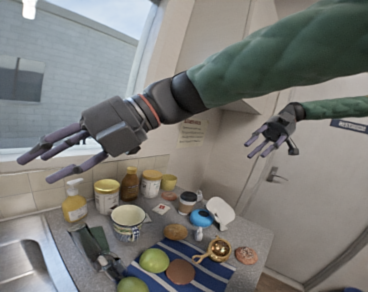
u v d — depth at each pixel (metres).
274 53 0.089
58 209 0.408
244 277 0.284
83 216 0.404
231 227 0.494
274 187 0.976
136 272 0.268
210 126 1.035
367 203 0.604
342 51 0.062
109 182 0.475
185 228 0.429
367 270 0.494
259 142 0.962
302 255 0.820
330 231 0.725
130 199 0.556
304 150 0.847
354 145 0.659
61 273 0.213
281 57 0.089
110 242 0.342
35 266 0.277
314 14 0.061
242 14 0.395
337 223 0.704
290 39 0.078
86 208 0.416
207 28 0.486
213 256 0.349
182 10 0.488
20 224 0.294
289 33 0.076
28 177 0.327
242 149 1.039
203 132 0.989
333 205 0.731
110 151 0.141
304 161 0.849
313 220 0.802
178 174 0.946
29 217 0.329
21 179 0.313
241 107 0.750
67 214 0.356
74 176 0.439
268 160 0.972
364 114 0.271
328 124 0.745
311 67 0.081
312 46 0.070
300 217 0.858
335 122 0.716
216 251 0.365
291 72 0.093
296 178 0.883
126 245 0.345
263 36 0.093
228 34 0.440
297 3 0.646
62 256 0.256
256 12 0.389
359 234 0.610
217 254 0.353
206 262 0.328
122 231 0.323
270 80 0.110
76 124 0.146
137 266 0.285
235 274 0.293
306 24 0.066
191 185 1.155
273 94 0.873
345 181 0.693
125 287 0.194
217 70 0.131
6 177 0.282
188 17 0.527
